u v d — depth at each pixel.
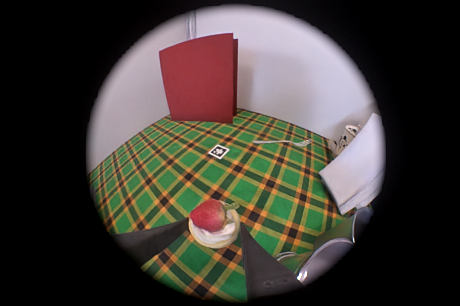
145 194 0.182
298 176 0.229
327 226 0.133
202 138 0.331
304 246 0.117
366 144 0.124
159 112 0.447
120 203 0.150
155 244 0.057
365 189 0.111
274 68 0.319
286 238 0.134
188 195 0.195
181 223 0.111
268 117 0.451
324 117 0.323
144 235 0.052
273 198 0.194
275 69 0.320
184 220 0.121
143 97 0.335
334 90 0.241
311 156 0.278
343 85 0.208
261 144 0.312
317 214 0.157
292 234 0.138
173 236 0.086
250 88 0.426
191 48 0.220
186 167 0.247
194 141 0.320
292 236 0.135
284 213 0.169
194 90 0.327
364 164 0.121
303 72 0.271
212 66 0.262
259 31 0.235
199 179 0.224
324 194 0.187
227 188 0.211
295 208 0.174
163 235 0.071
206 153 0.283
